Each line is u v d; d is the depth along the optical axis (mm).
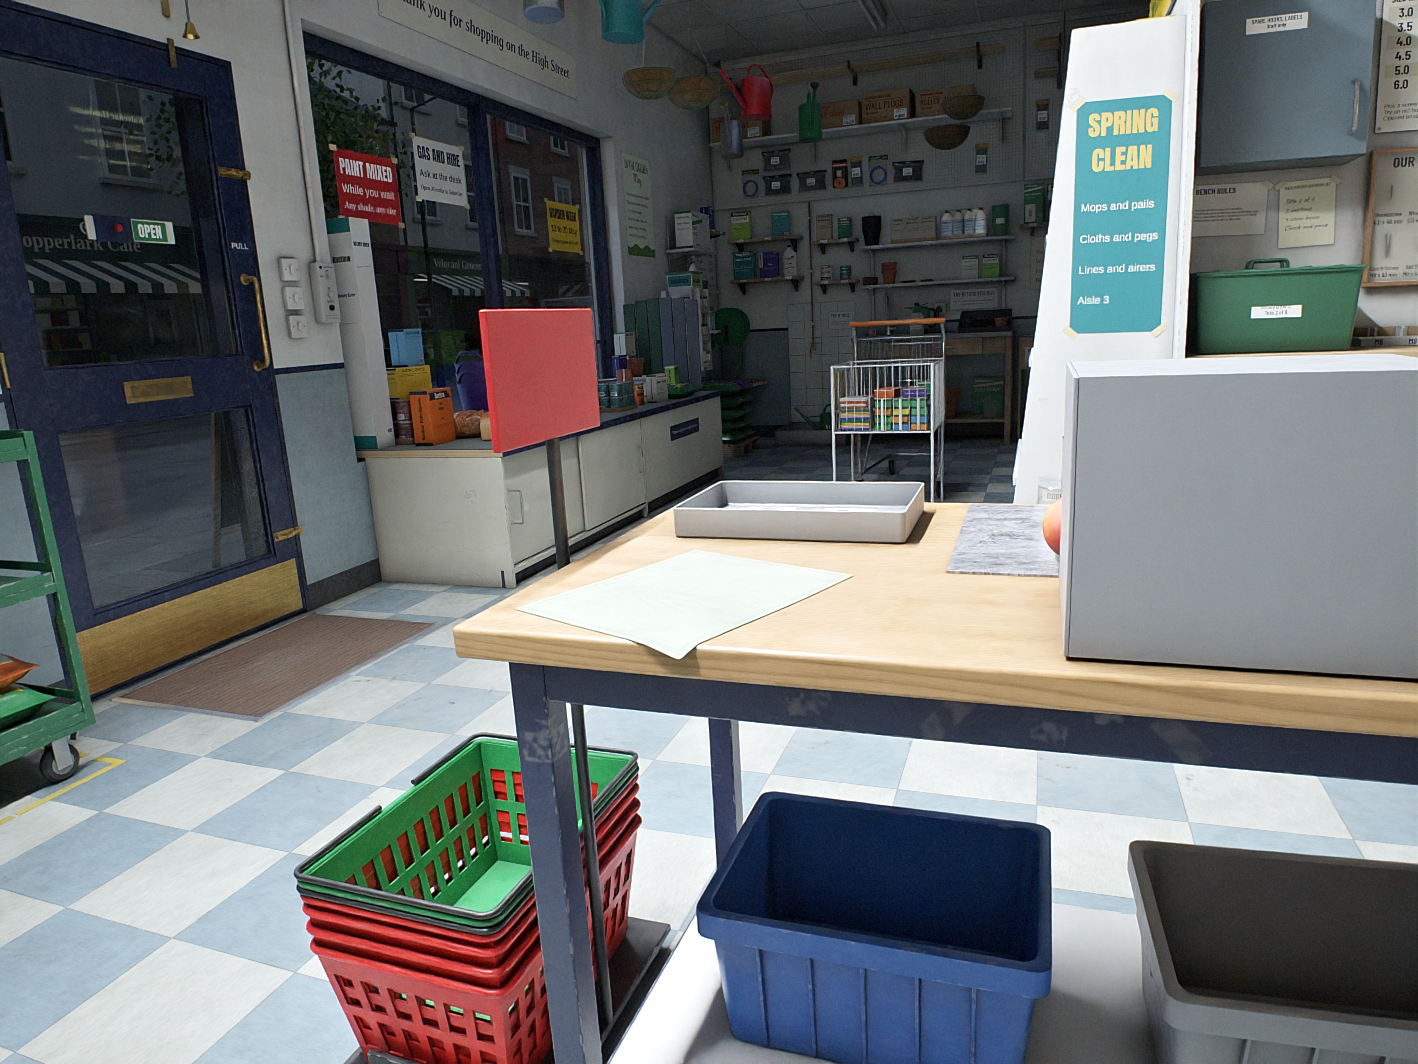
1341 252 2623
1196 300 2456
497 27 4816
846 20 6852
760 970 1055
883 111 7156
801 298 8016
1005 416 7103
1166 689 657
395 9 4048
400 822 1376
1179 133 2356
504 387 1034
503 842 1582
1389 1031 817
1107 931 1271
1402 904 1052
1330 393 599
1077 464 666
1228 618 654
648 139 6725
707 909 1062
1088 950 1236
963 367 7678
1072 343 2567
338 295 3846
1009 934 1222
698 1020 1155
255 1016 1443
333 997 1481
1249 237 2697
